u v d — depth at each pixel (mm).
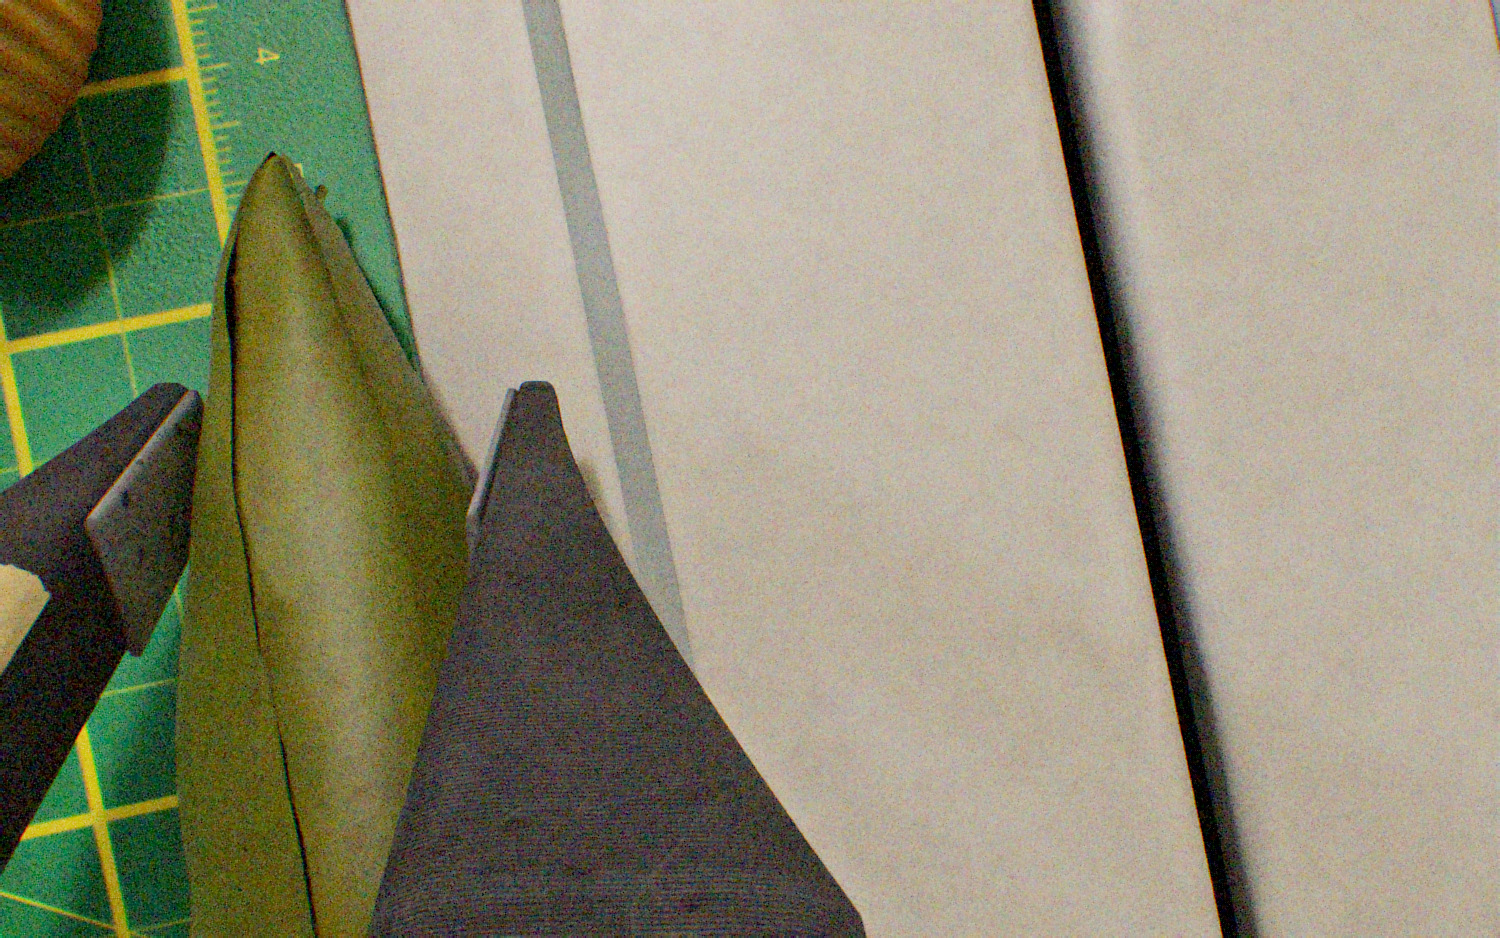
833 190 151
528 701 88
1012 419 152
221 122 144
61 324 143
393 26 148
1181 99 153
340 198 144
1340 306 154
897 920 150
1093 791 152
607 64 150
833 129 151
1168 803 152
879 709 150
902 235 151
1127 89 153
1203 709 159
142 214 143
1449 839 154
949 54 152
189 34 144
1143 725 152
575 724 86
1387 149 155
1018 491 152
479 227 149
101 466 115
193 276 143
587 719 86
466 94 149
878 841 150
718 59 150
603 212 149
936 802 151
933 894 151
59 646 104
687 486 150
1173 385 153
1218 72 154
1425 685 154
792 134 151
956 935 151
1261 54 154
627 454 149
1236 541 153
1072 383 152
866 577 151
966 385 151
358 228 145
